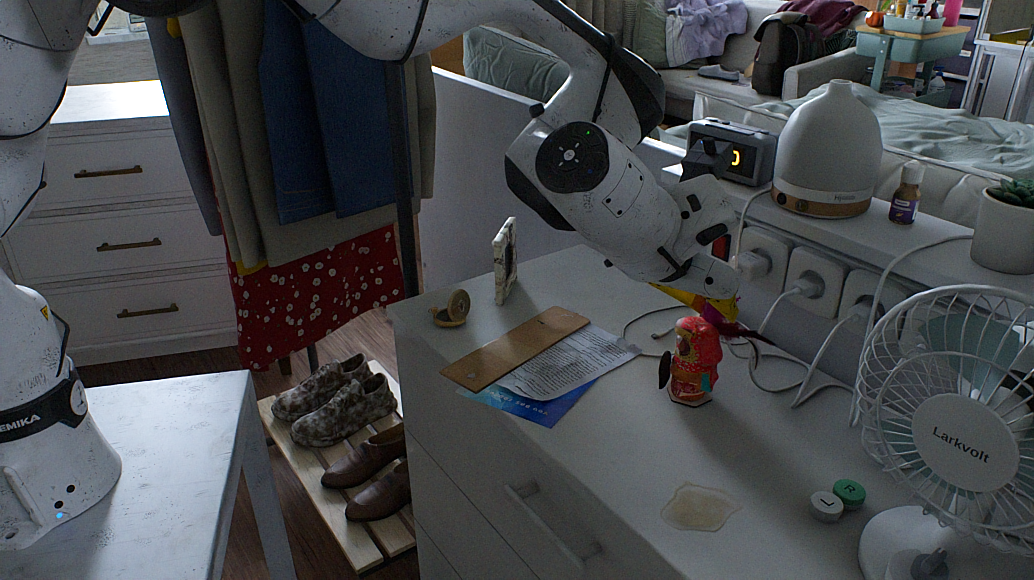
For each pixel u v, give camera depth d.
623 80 0.693
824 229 0.835
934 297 0.587
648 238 0.686
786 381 0.981
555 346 1.058
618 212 0.642
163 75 1.337
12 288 0.663
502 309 1.158
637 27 4.299
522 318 1.133
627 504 0.783
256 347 1.558
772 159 0.943
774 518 0.764
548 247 1.516
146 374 2.295
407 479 1.571
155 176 1.915
